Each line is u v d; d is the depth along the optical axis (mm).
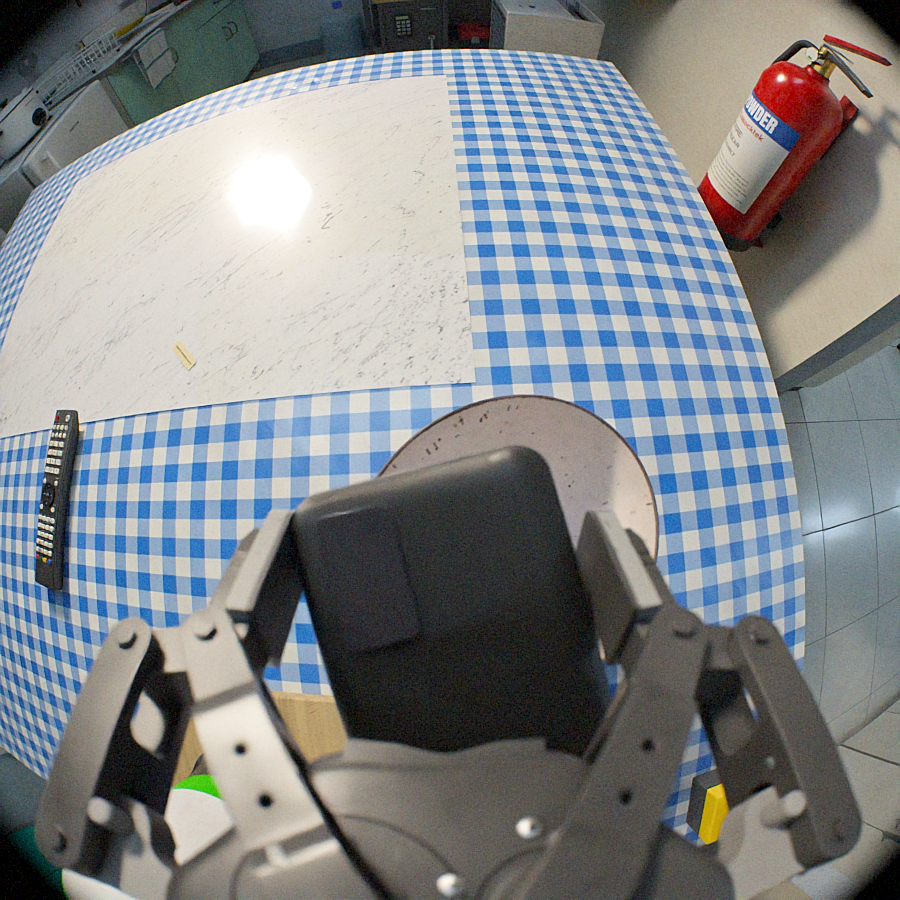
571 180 455
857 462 1155
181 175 473
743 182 465
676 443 373
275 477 363
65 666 302
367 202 440
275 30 1486
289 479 362
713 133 647
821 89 243
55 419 351
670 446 372
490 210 437
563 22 736
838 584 1045
